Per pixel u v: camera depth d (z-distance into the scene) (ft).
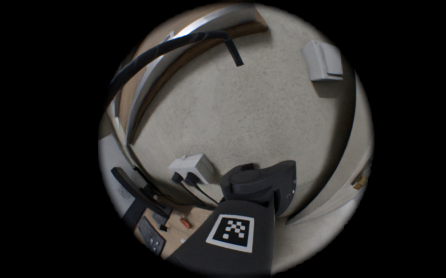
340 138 0.404
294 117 0.442
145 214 0.800
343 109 0.283
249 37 0.232
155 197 1.299
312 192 0.902
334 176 0.291
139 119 0.573
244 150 0.613
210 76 0.391
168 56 0.218
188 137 0.627
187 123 0.565
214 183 0.905
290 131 0.492
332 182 0.302
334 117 0.348
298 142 0.519
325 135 0.440
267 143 0.561
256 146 0.584
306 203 1.200
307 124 0.442
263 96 0.419
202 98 0.465
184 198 1.738
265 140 0.552
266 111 0.460
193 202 1.723
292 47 0.213
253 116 0.487
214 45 0.270
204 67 0.360
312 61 0.189
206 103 0.480
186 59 0.297
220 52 0.305
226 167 0.727
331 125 0.386
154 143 0.768
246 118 0.499
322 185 0.794
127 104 0.466
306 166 0.621
